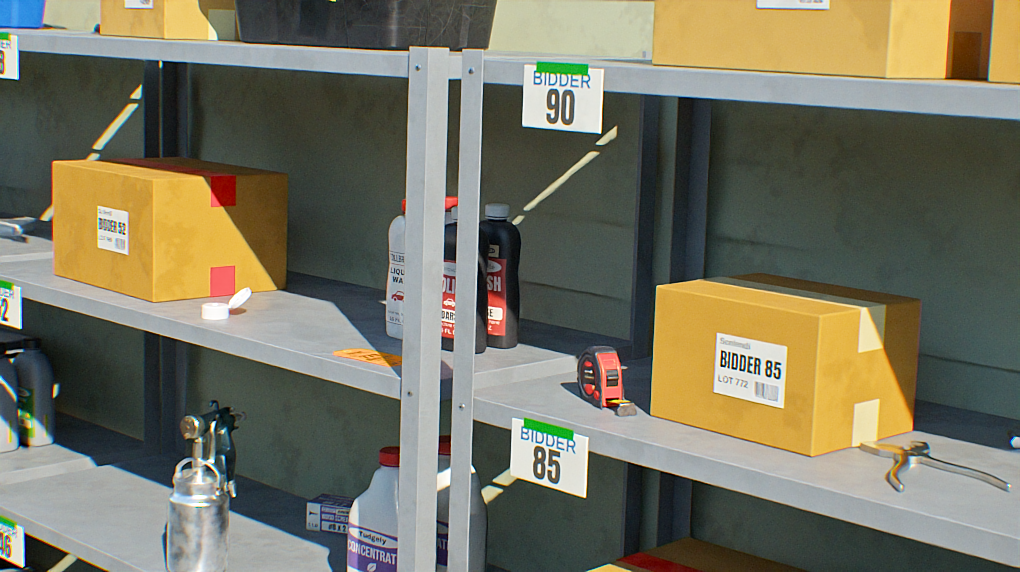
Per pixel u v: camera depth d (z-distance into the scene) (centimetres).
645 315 242.9
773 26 176.9
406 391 213.7
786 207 228.0
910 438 191.7
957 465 177.1
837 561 226.8
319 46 238.0
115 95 343.1
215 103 318.7
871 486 170.8
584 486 189.6
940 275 212.7
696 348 192.2
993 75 163.3
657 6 190.2
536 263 262.3
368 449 296.5
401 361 225.0
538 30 258.0
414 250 210.3
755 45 179.1
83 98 353.7
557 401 204.6
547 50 256.6
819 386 180.5
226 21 266.1
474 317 203.6
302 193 303.4
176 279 266.3
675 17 188.1
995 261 206.2
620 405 197.6
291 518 292.4
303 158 301.6
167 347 329.7
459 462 207.8
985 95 153.5
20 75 370.0
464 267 204.1
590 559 259.5
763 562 214.1
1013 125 203.5
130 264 268.5
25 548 387.5
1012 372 206.8
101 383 357.6
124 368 349.5
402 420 214.8
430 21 231.7
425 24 230.3
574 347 239.2
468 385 205.4
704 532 242.7
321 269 301.1
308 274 303.7
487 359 228.7
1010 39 161.6
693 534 244.1
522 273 264.4
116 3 272.5
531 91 190.1
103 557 270.9
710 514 242.0
